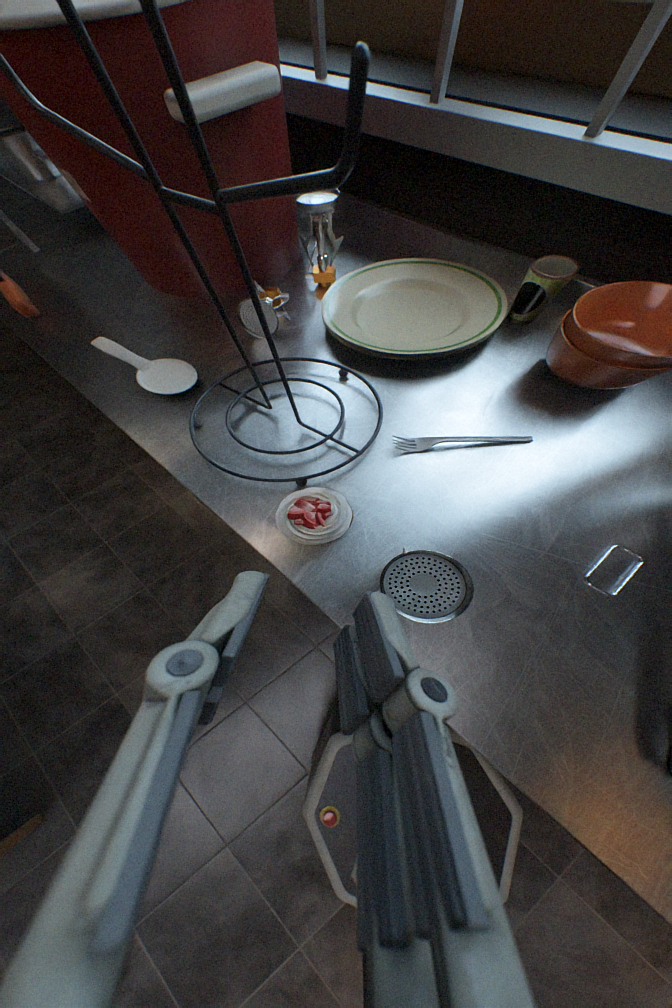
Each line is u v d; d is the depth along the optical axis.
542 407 0.283
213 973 0.714
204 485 0.274
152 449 0.293
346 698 0.103
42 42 0.190
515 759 0.185
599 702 0.193
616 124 0.228
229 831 0.811
